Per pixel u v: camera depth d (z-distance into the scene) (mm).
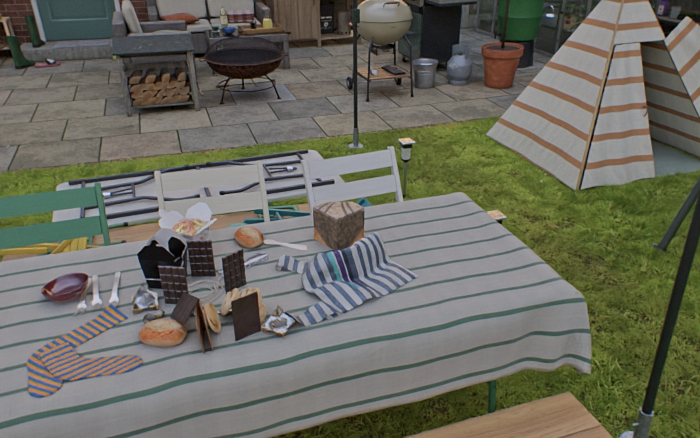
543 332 1705
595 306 2908
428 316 1592
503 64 6245
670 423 2284
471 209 2155
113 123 5452
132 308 1618
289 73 7088
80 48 7604
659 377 2033
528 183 4206
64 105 5939
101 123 5452
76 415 1342
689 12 8398
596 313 2867
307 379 1490
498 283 1739
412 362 1578
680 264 1855
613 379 2469
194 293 1707
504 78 6333
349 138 5058
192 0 7924
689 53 4221
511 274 1781
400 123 5431
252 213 3777
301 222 2079
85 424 1352
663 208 3811
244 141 5035
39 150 4852
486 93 6254
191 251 1744
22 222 3738
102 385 1380
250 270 1811
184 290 1637
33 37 7486
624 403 2356
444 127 5272
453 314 1600
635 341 2688
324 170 2530
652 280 3081
